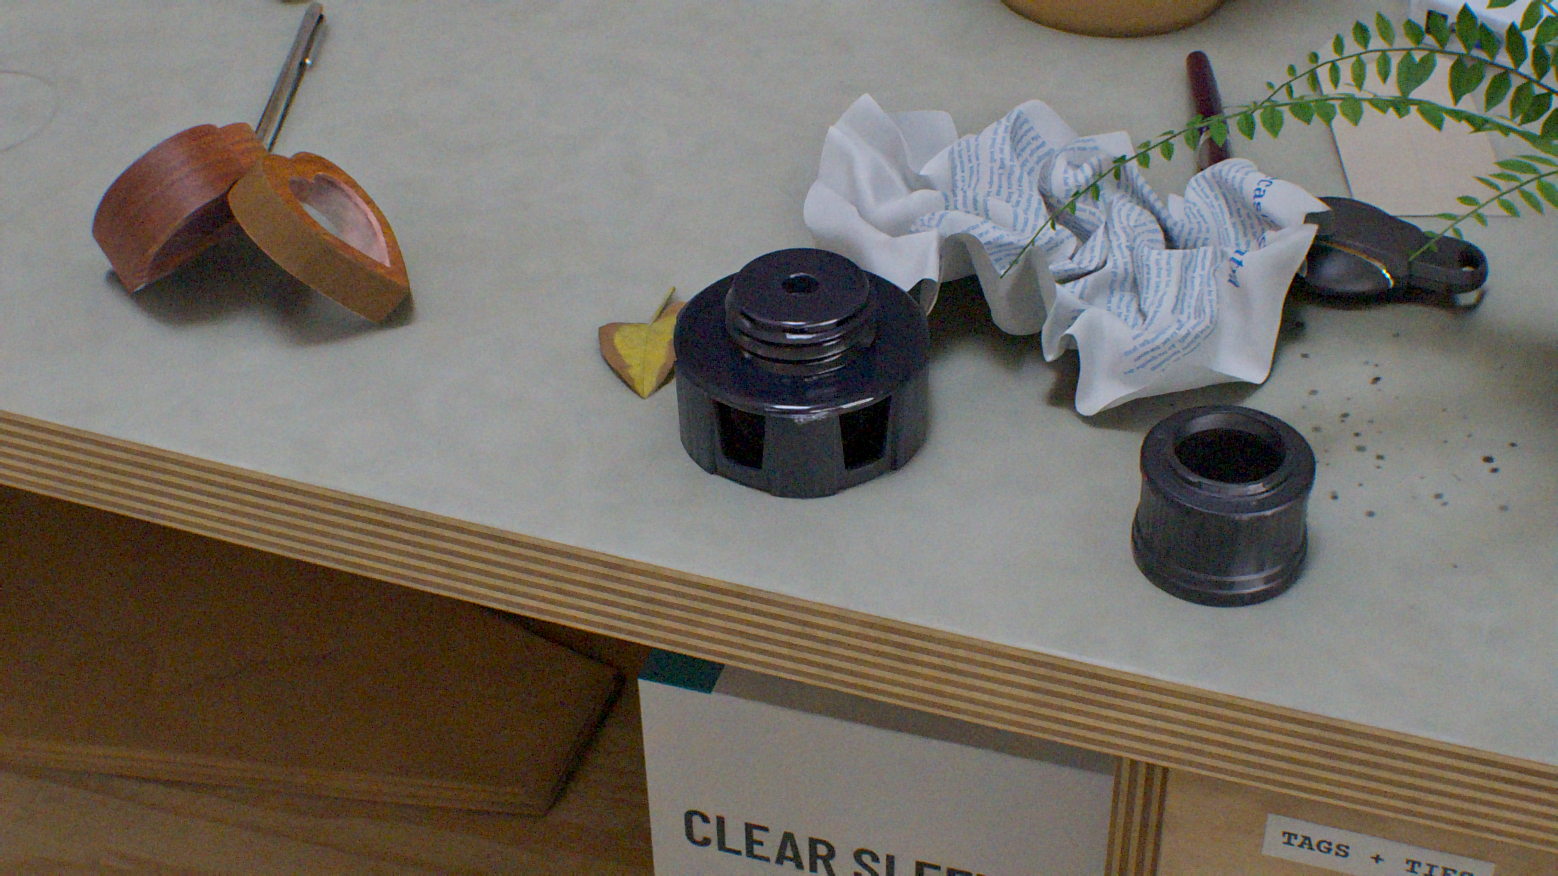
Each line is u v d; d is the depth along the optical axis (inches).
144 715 50.00
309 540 31.86
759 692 37.83
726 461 30.89
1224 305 32.42
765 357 30.53
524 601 31.08
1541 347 32.83
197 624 52.13
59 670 51.09
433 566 31.30
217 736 49.51
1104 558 29.74
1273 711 27.82
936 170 35.16
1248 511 28.21
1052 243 33.75
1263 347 32.30
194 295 34.49
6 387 32.93
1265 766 28.35
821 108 37.96
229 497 31.93
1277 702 27.76
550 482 31.10
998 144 35.24
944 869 38.54
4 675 50.99
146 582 53.20
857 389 30.17
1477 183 35.77
